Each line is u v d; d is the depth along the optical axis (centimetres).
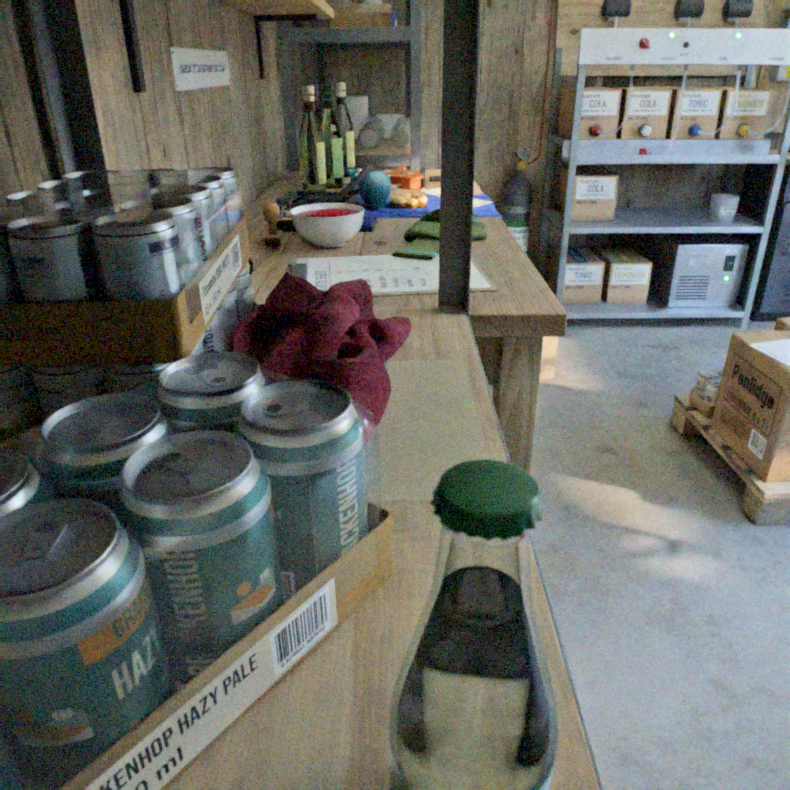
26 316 41.7
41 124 69.3
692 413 218.6
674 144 294.0
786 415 172.4
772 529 182.0
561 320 90.5
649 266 316.9
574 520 187.1
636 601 158.5
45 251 40.1
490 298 96.1
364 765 28.0
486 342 96.8
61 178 73.6
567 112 300.2
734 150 295.0
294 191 171.0
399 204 154.5
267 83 194.4
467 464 18.8
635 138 293.4
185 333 43.4
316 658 33.2
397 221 143.9
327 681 31.9
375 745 28.8
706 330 317.8
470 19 67.3
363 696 31.1
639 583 164.0
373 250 121.6
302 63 269.1
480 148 327.5
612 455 217.7
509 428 101.0
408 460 49.7
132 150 93.8
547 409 247.1
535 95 316.5
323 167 172.0
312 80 301.7
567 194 289.0
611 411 245.1
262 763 28.1
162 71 106.1
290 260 114.8
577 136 278.2
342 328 59.5
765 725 127.7
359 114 264.8
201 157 127.6
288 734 29.4
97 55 82.6
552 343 264.5
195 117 123.8
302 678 32.1
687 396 229.7
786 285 314.0
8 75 63.2
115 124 88.0
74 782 22.7
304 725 29.8
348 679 32.0
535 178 334.0
